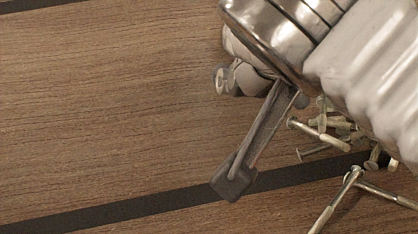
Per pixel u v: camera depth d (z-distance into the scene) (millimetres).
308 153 799
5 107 873
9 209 779
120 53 925
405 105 471
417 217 753
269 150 816
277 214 761
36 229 762
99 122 852
